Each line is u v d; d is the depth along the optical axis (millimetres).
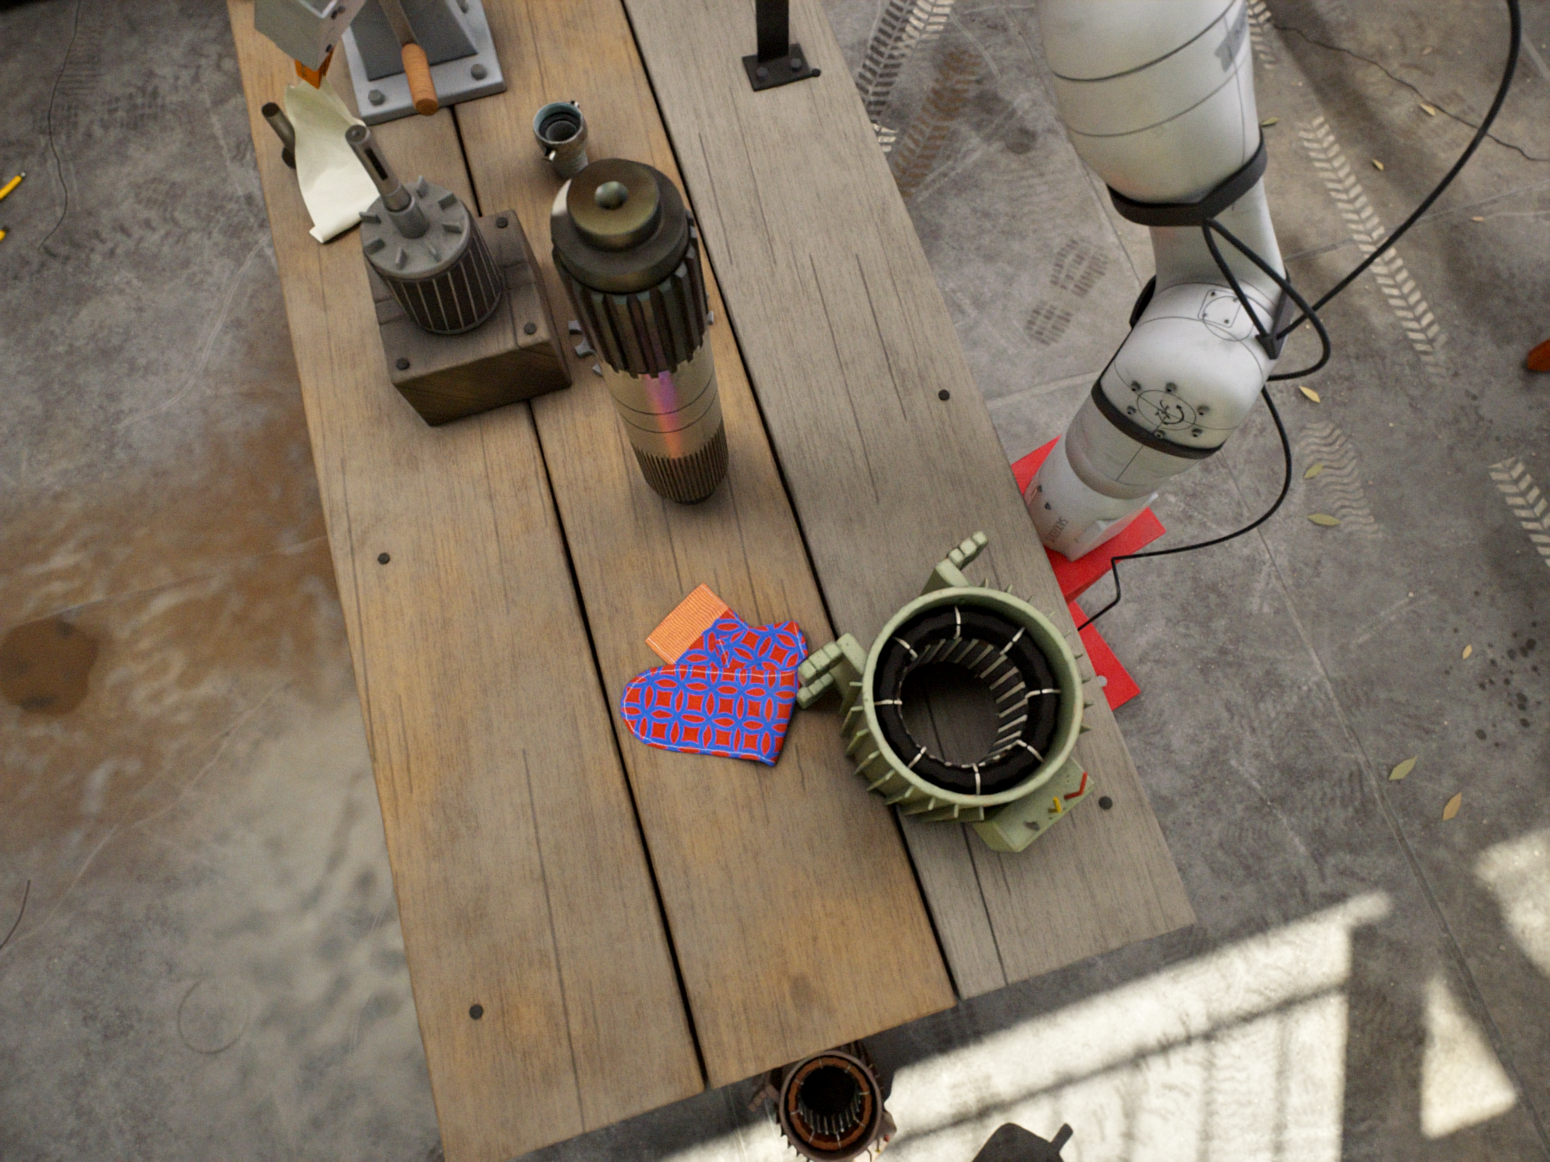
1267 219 525
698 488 698
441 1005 652
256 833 1442
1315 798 1447
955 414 773
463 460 764
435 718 707
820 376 783
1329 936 1392
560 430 771
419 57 805
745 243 819
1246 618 1526
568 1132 630
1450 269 1702
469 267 655
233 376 1657
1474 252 1711
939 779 563
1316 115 1796
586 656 719
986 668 649
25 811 1453
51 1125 1333
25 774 1469
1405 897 1407
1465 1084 1337
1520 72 1821
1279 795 1449
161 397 1646
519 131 853
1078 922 665
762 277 810
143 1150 1324
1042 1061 1348
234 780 1464
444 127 855
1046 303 1687
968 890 671
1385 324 1672
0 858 1434
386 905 1412
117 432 1629
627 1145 1322
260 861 1431
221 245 1731
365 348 793
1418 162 1765
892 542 743
